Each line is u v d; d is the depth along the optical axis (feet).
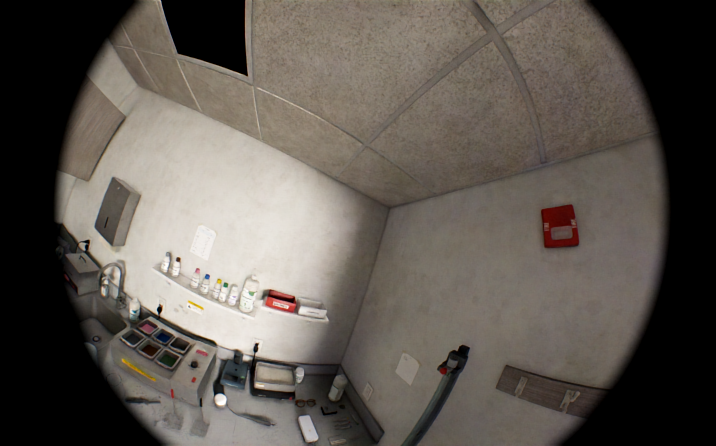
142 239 1.129
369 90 1.320
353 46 0.896
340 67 1.124
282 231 2.805
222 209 2.243
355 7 0.559
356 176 3.180
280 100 1.657
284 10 0.558
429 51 0.775
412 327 1.956
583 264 0.483
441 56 0.776
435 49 0.740
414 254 2.725
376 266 3.593
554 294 0.653
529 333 0.684
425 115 1.396
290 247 2.833
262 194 2.700
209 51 0.782
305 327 2.623
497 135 1.189
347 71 1.156
